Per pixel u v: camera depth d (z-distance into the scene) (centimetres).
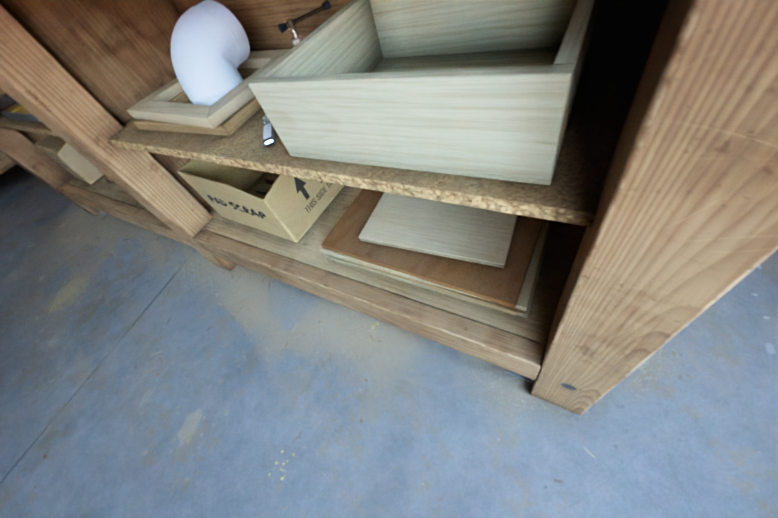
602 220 22.2
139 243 127.1
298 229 77.1
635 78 37.3
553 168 28.8
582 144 32.7
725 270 20.7
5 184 207.5
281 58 40.1
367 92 31.0
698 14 12.4
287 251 77.2
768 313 60.4
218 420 73.9
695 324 62.3
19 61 56.3
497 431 59.4
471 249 57.1
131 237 131.3
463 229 60.4
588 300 29.7
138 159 74.9
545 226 59.1
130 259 121.9
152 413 79.2
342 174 39.7
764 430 50.8
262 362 80.5
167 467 70.2
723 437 51.5
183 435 73.8
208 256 100.2
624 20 42.8
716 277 21.4
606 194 23.4
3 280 135.0
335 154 40.8
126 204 111.9
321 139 39.6
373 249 64.4
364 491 58.7
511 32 46.0
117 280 115.8
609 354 35.8
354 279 67.0
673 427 53.7
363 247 65.4
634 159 17.8
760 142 14.6
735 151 15.3
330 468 62.4
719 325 61.2
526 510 51.8
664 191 18.4
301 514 58.9
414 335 75.0
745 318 60.9
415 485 57.4
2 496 75.4
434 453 59.7
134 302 106.2
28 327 111.7
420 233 62.4
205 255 101.2
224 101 55.1
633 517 48.5
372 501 57.5
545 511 51.2
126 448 75.2
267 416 71.7
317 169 41.8
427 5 48.0
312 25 64.5
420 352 72.2
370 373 72.0
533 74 23.4
